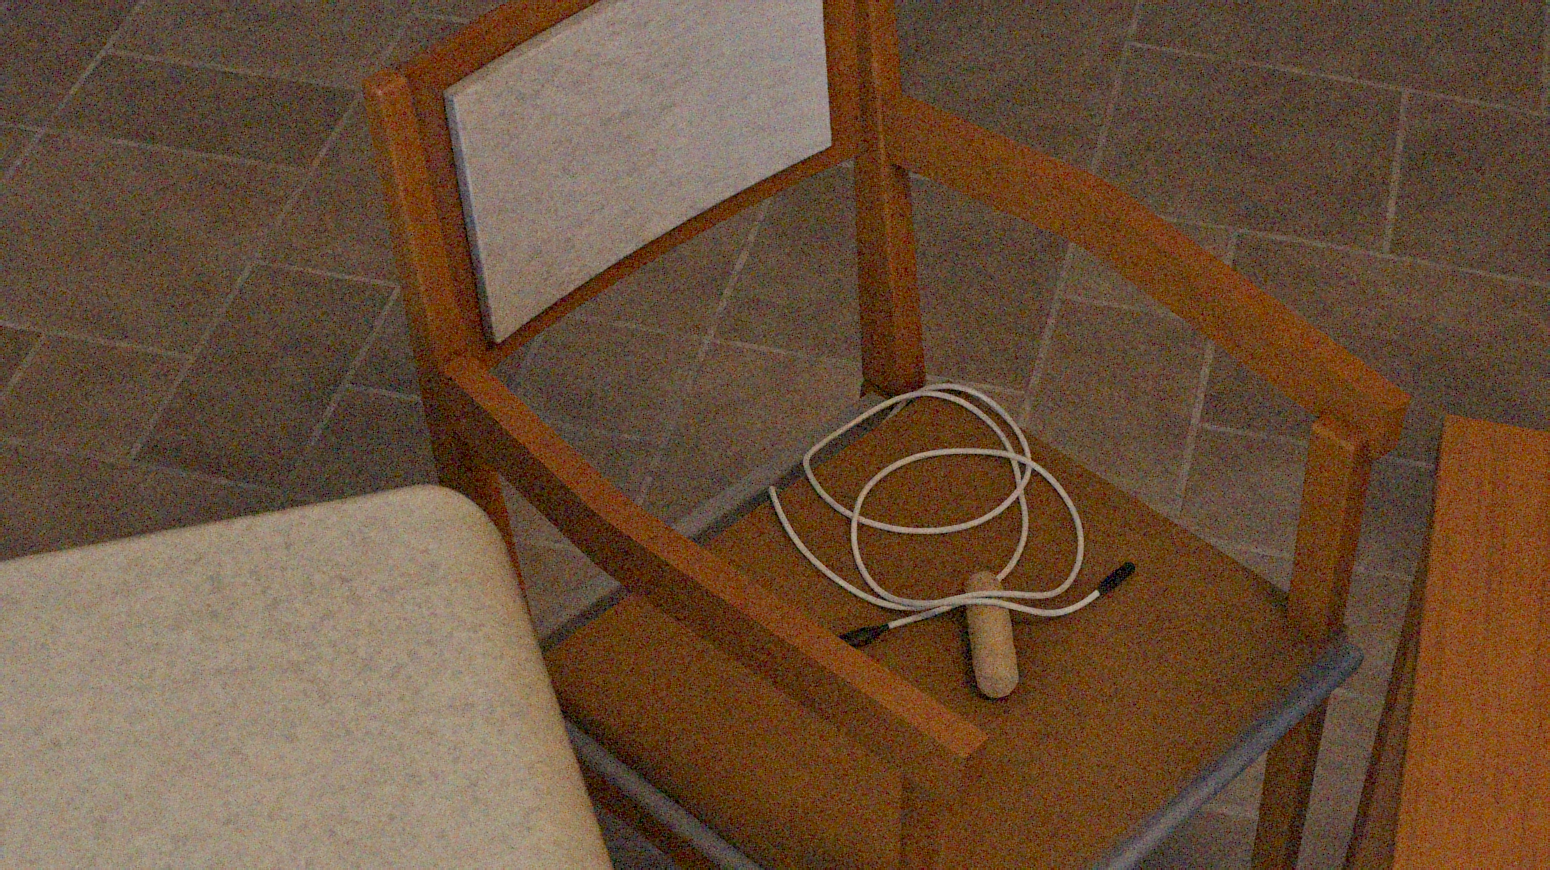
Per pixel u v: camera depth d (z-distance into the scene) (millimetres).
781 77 1919
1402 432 2766
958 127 1953
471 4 3321
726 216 1966
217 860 1297
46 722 1360
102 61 3228
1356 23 3327
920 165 1979
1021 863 1748
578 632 1894
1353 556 1864
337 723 1364
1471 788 1401
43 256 2948
